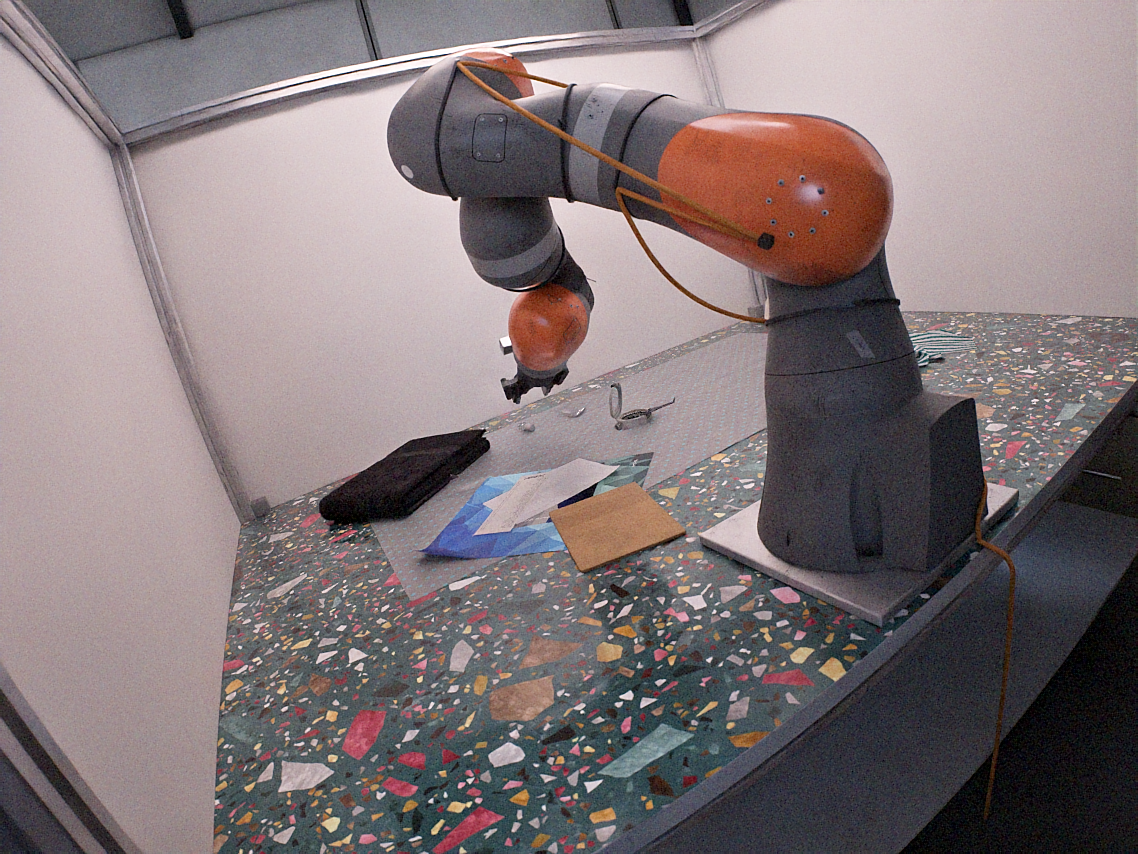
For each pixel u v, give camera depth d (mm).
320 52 2253
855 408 568
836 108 1504
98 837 262
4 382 420
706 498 880
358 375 1512
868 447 571
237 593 998
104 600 480
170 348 1265
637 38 1679
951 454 538
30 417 454
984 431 807
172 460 957
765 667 525
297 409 1455
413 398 1584
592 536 858
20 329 481
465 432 1403
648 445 1151
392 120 645
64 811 241
